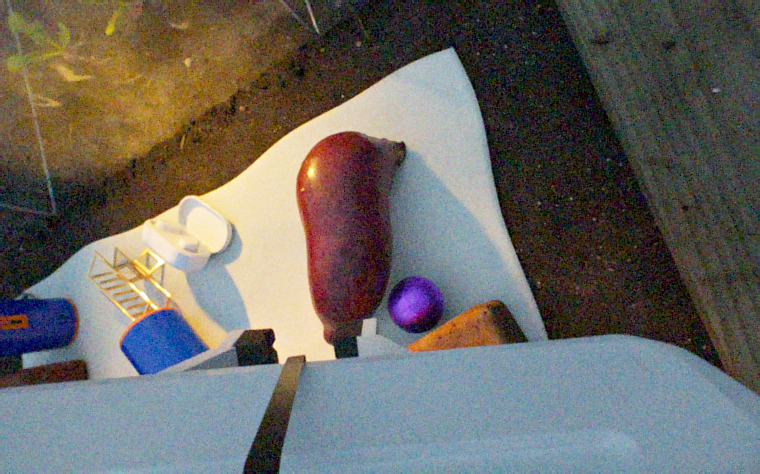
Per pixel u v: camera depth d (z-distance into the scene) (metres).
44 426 0.095
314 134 0.413
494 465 0.077
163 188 0.489
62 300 0.527
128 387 0.108
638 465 0.074
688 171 0.238
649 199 0.256
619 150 0.315
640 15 0.251
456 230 0.356
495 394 0.093
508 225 0.343
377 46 0.396
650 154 0.245
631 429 0.079
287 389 0.088
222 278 0.446
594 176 0.321
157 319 0.416
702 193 0.235
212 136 0.463
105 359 0.507
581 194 0.324
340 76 0.409
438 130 0.366
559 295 0.326
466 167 0.356
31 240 0.574
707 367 0.091
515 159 0.344
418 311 0.322
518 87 0.346
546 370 0.100
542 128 0.338
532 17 0.344
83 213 0.537
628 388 0.090
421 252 0.367
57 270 0.548
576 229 0.325
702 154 0.236
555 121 0.333
